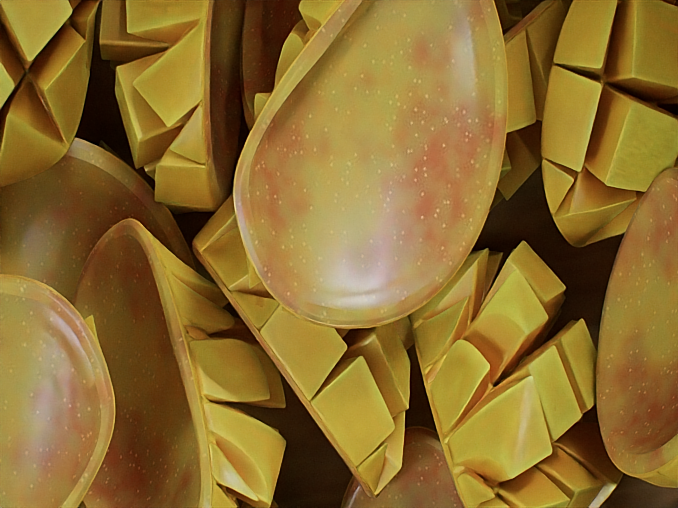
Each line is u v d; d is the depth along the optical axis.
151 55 0.519
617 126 0.497
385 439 0.508
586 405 0.496
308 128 0.478
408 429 0.527
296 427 0.562
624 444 0.476
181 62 0.501
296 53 0.468
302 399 0.489
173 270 0.504
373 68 0.483
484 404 0.487
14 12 0.489
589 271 0.561
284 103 0.471
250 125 0.533
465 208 0.481
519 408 0.479
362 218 0.480
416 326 0.520
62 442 0.475
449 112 0.485
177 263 0.509
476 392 0.489
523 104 0.510
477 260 0.509
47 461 0.476
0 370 0.475
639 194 0.518
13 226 0.536
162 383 0.515
